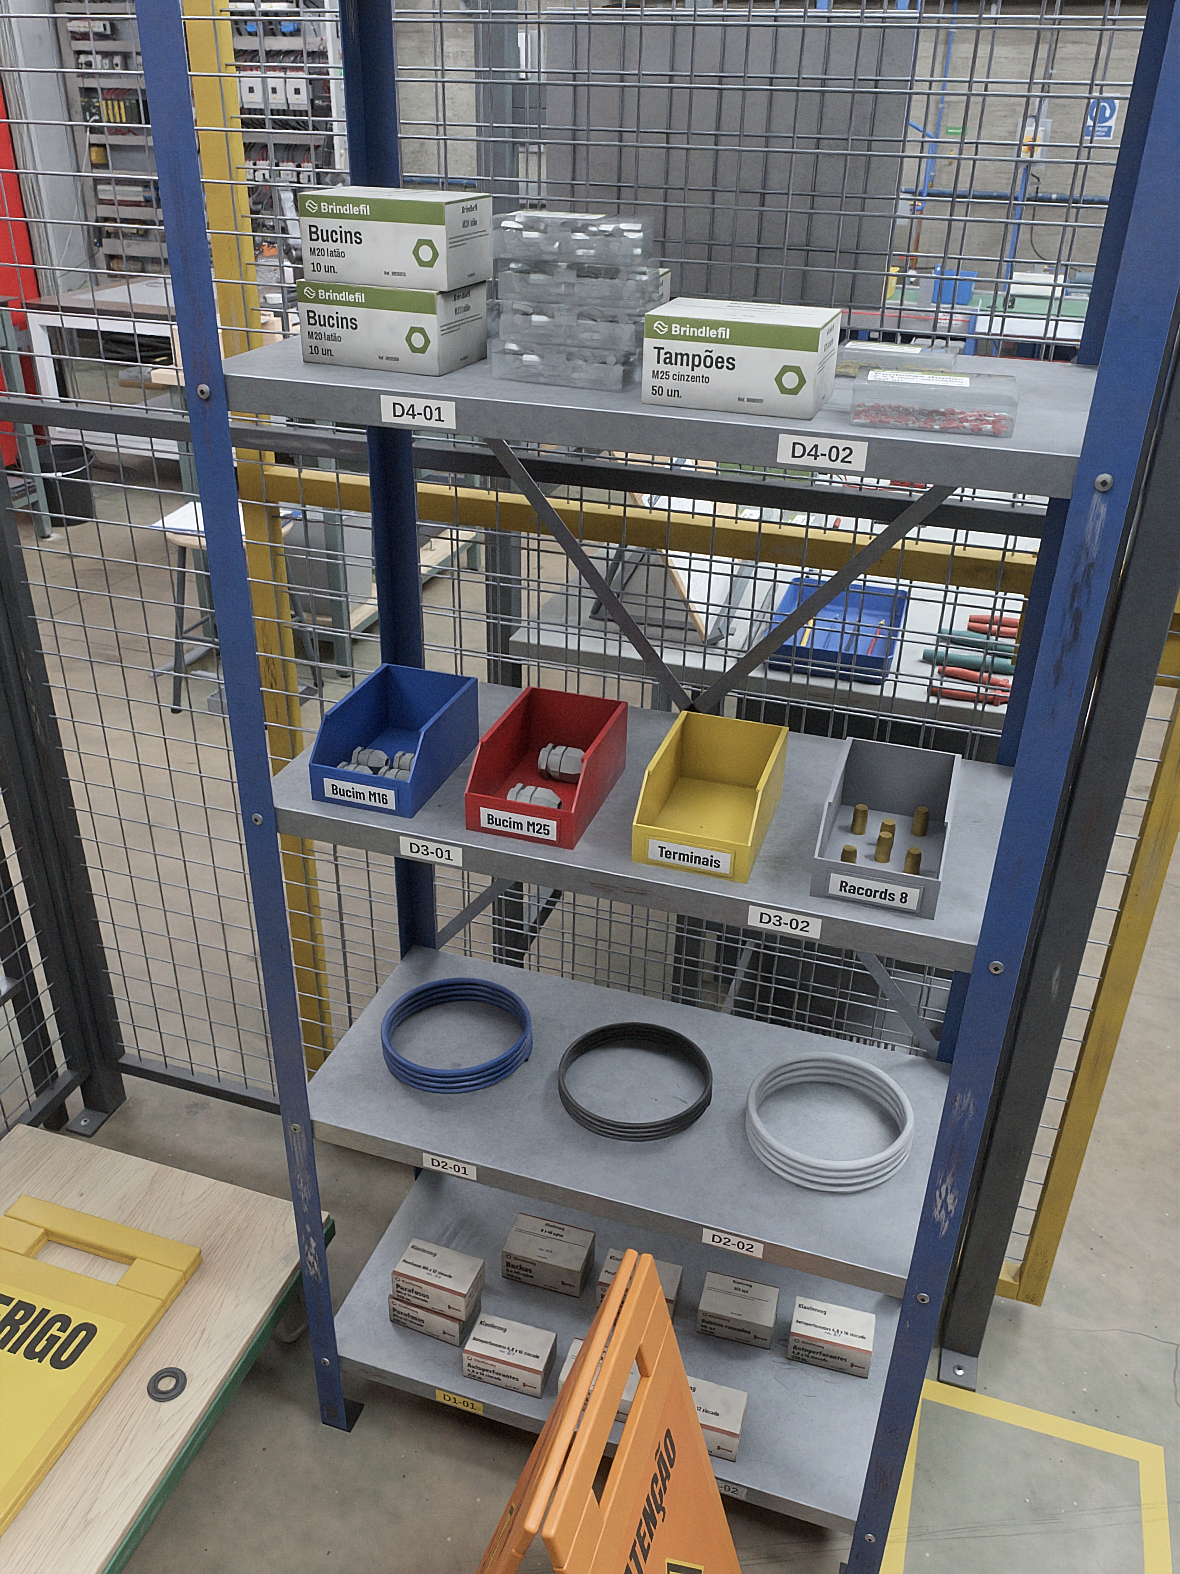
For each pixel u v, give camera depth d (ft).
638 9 4.020
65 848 6.223
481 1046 4.959
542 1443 3.985
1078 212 3.887
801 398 2.967
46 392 16.929
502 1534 4.041
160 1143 6.910
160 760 10.707
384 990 5.249
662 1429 3.876
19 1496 4.463
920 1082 4.830
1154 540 3.951
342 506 5.105
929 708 5.273
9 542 5.464
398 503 4.564
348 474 4.818
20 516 16.359
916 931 3.444
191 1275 5.359
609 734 3.945
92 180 24.284
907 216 3.816
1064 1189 5.543
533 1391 5.070
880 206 4.061
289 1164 4.739
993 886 3.286
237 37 22.190
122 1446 4.703
